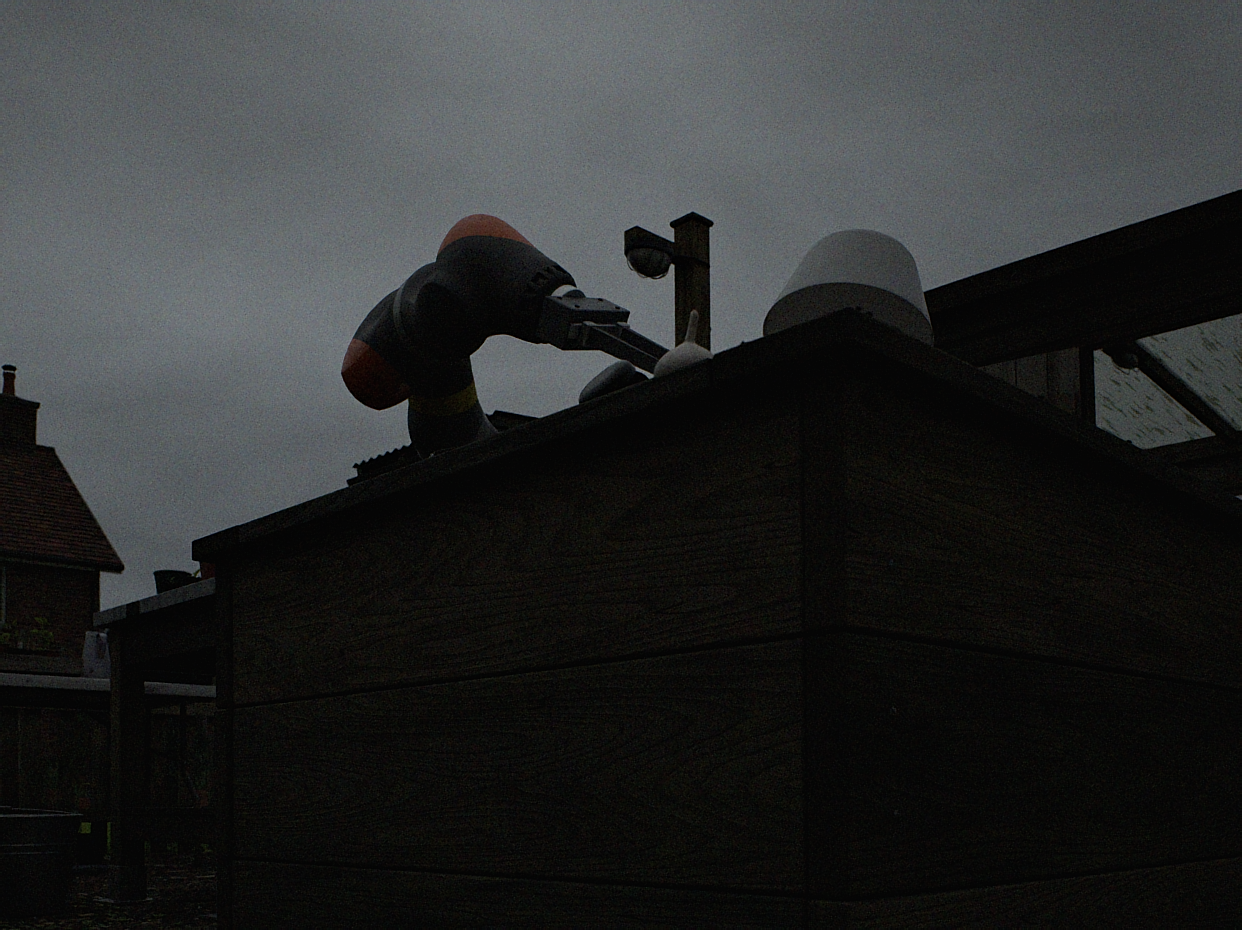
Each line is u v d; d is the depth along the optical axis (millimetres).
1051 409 1070
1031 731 1077
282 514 1436
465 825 1217
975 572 1012
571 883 1100
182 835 3026
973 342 4757
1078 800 1140
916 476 951
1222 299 4054
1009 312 4641
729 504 968
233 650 1581
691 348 1018
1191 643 1347
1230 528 1457
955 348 4814
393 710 1312
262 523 1471
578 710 1096
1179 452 6149
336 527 1399
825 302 1365
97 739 5651
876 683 908
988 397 991
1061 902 1110
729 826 965
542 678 1132
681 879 1002
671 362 1015
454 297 1509
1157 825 1270
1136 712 1237
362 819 1355
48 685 4391
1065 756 1123
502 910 1170
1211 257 4085
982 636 1018
